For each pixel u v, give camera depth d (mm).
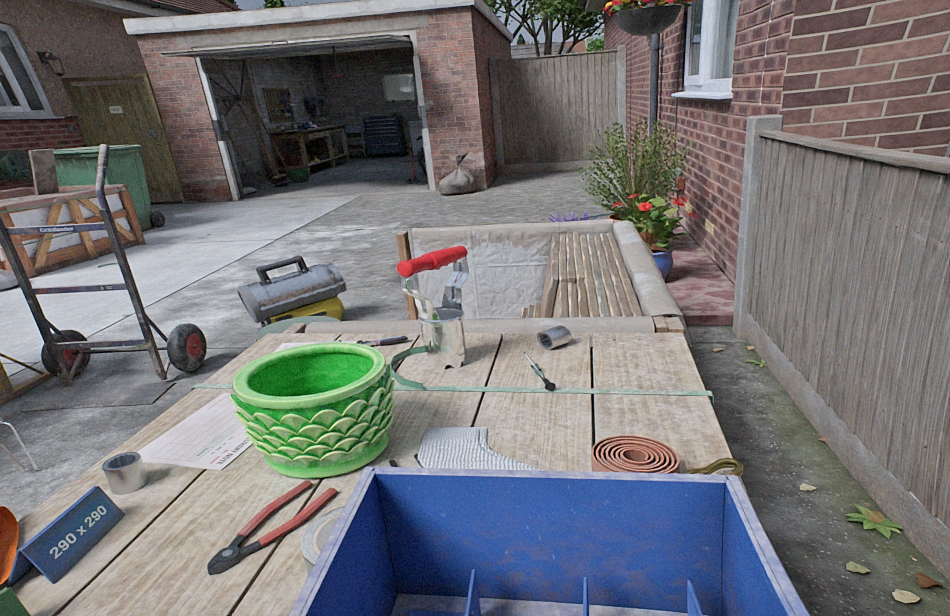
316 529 650
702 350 2686
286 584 639
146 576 670
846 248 1736
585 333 1223
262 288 3139
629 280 1674
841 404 1822
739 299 2730
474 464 804
